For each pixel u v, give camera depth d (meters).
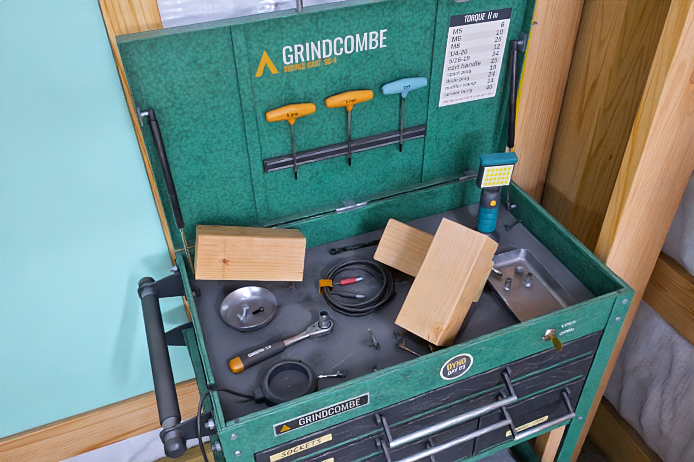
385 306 1.159
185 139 1.060
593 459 1.822
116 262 1.237
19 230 1.117
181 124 1.039
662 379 1.510
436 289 1.020
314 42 1.035
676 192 1.097
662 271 1.409
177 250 1.262
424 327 1.016
